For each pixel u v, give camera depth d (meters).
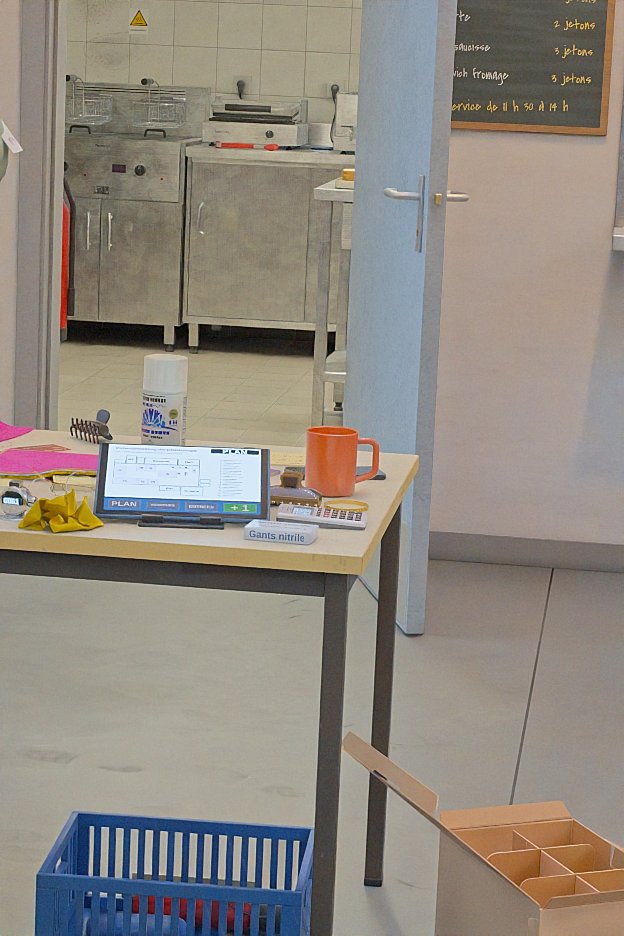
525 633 5.781
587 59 6.242
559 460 6.455
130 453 3.403
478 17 6.263
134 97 10.737
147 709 5.008
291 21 10.713
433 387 5.593
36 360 6.601
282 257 10.227
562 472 6.460
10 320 6.602
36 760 4.634
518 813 3.594
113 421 8.556
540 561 6.502
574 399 6.420
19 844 4.161
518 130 6.300
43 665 5.312
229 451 3.418
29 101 6.475
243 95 10.802
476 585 6.262
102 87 10.746
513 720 5.043
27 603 5.865
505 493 6.492
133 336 10.867
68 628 5.642
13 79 6.481
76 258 10.352
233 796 4.469
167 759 4.675
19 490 3.292
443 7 5.428
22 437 3.943
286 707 5.067
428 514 5.650
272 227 10.210
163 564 3.225
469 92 6.300
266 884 4.019
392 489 3.634
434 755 4.776
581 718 5.080
